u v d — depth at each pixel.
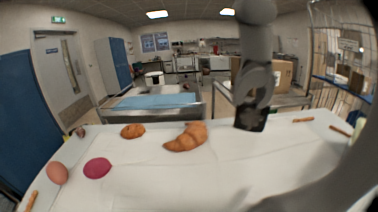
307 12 1.483
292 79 2.941
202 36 5.058
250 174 0.218
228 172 0.235
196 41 5.196
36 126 0.858
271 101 0.516
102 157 0.293
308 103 0.465
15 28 0.569
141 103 0.627
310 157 0.204
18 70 0.615
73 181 0.217
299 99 0.503
